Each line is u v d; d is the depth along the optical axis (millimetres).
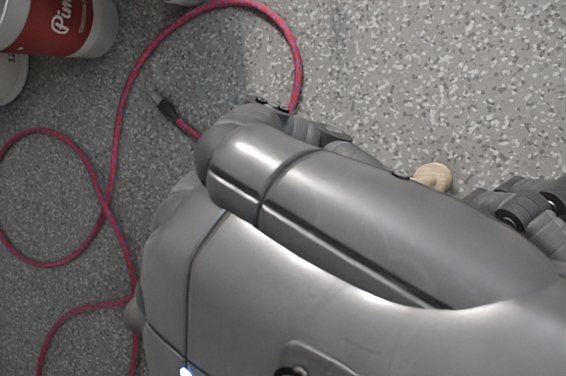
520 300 67
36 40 342
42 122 454
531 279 69
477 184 298
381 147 321
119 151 417
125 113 411
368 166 85
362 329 75
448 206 77
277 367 81
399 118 314
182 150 389
